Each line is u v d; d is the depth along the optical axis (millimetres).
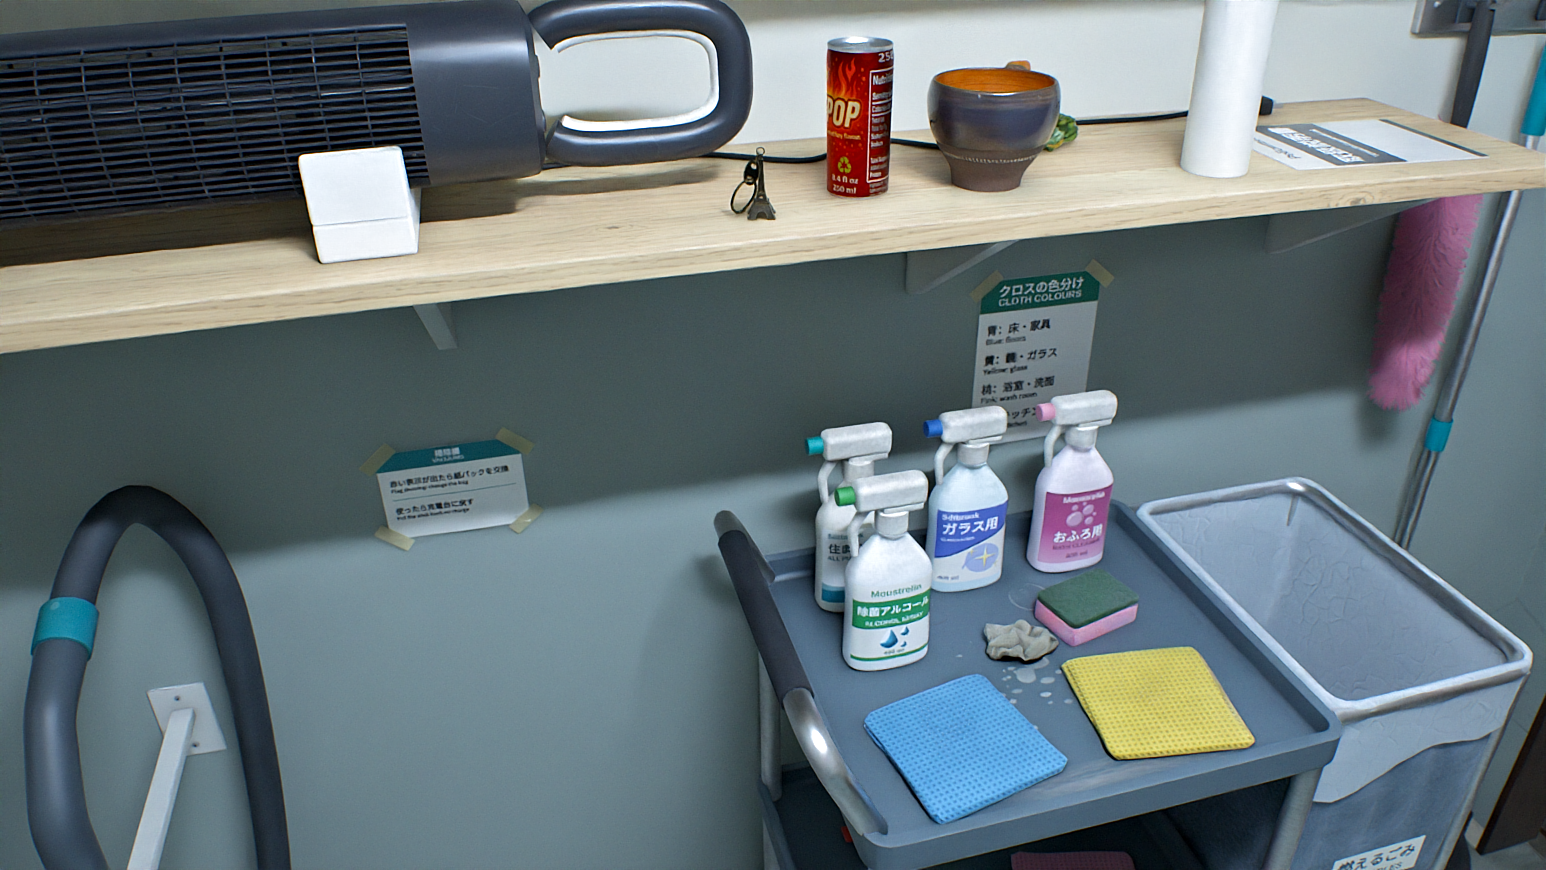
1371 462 1515
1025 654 1127
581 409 1161
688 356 1164
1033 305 1243
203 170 758
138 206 768
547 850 1455
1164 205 897
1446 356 1456
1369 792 1107
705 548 1288
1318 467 1491
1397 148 1030
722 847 1541
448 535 1191
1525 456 1598
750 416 1219
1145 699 1062
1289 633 1441
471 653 1272
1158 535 1286
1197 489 1450
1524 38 1247
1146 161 997
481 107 787
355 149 778
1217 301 1311
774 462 1256
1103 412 1186
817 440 1118
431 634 1246
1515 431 1566
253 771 1199
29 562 1080
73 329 721
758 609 1005
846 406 1245
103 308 726
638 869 1518
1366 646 1309
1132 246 1243
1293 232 1224
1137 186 929
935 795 965
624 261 800
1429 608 1207
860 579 1072
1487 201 1348
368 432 1111
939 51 1077
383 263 790
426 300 776
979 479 1183
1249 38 891
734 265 824
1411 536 1539
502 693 1312
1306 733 1038
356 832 1356
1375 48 1202
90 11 873
